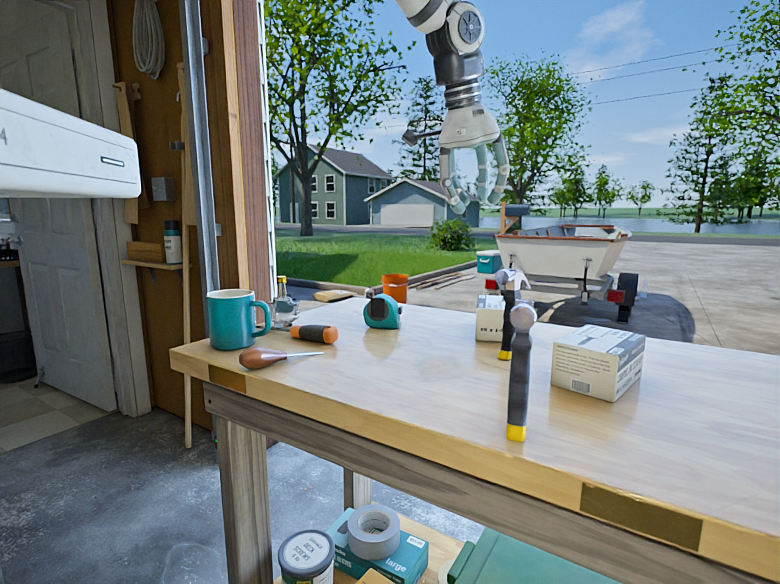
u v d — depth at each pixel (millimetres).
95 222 2144
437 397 550
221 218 1730
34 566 1313
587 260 3648
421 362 677
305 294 5640
